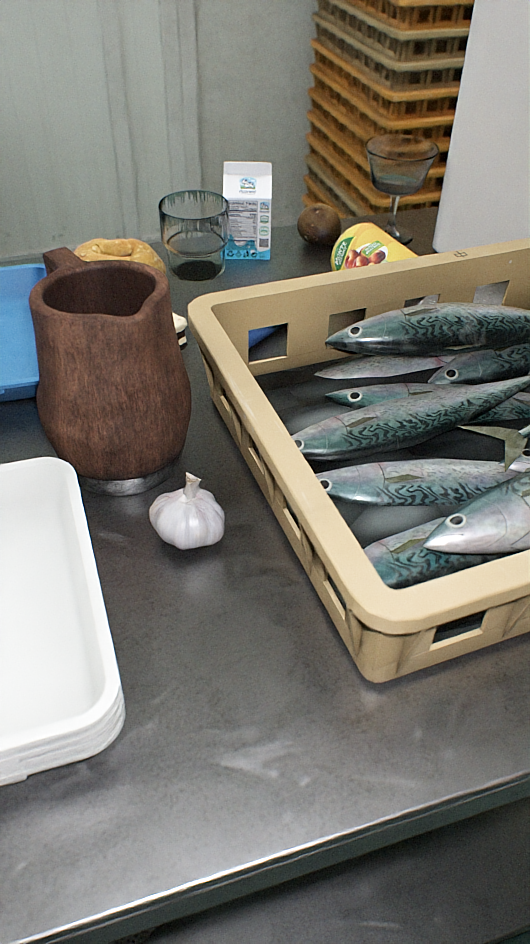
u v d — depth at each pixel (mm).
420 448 682
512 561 471
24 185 2516
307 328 752
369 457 672
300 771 477
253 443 683
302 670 531
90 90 2388
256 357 816
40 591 538
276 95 2580
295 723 501
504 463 640
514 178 893
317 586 568
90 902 419
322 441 653
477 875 1040
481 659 540
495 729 500
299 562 604
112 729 451
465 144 890
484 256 775
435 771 478
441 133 2066
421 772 477
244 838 446
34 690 480
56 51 2288
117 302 635
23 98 2344
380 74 1989
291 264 973
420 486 633
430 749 489
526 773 480
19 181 2502
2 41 2227
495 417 713
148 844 442
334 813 458
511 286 817
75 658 497
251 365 756
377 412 679
